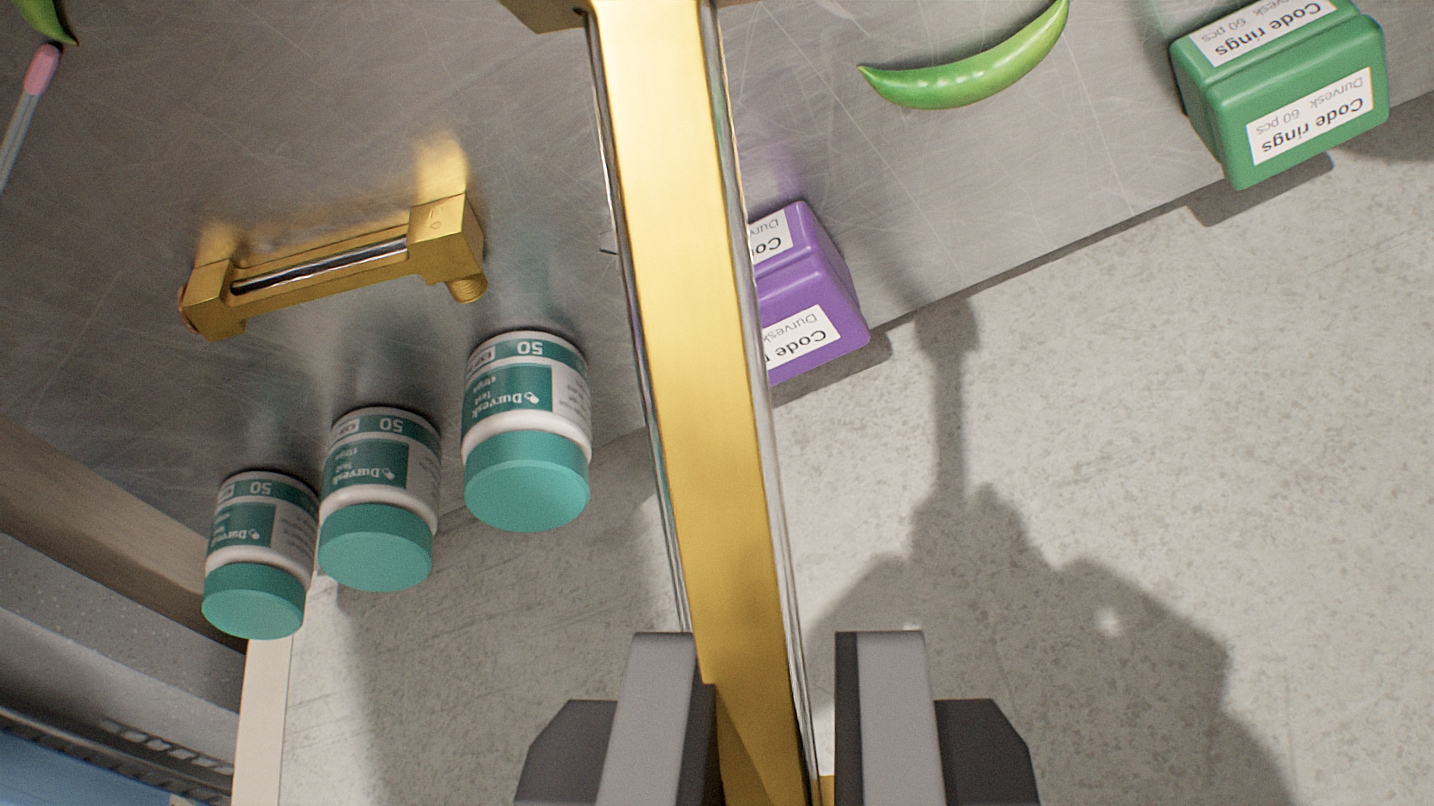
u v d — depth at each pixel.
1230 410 0.333
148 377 0.355
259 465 0.407
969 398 0.388
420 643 0.456
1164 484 0.331
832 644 0.360
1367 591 0.278
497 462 0.331
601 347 0.381
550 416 0.344
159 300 0.326
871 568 0.369
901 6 0.281
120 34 0.245
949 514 0.366
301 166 0.294
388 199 0.310
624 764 0.062
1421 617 0.266
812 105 0.306
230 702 0.514
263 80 0.267
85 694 0.479
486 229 0.327
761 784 0.071
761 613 0.067
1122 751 0.292
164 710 0.503
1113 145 0.333
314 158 0.293
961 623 0.341
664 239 0.061
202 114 0.272
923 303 0.386
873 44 0.291
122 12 0.240
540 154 0.307
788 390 0.433
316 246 0.320
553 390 0.352
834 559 0.379
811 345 0.335
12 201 0.279
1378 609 0.274
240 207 0.302
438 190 0.311
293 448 0.401
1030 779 0.063
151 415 0.372
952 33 0.291
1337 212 0.350
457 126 0.293
